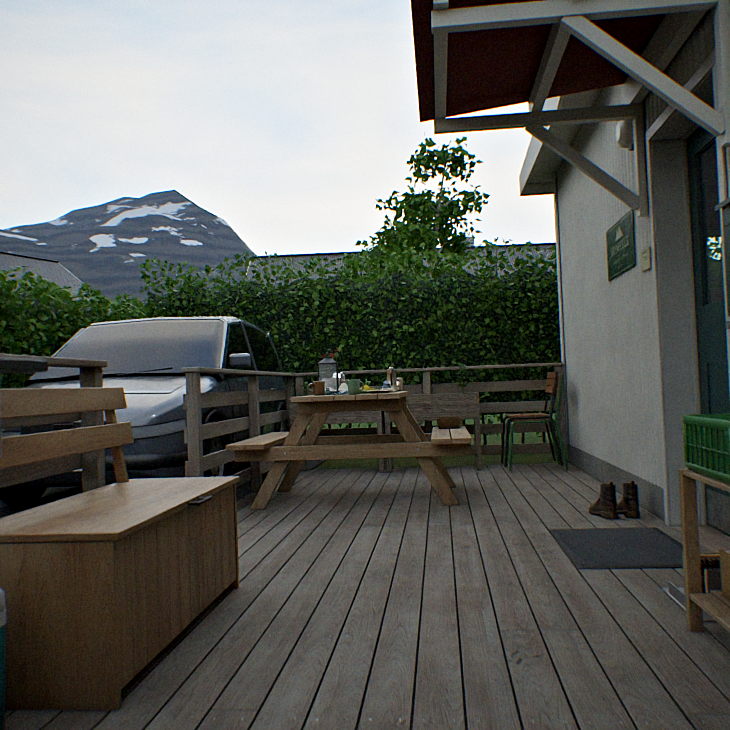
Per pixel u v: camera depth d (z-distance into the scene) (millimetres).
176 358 5908
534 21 2983
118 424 2978
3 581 1928
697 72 3229
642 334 4324
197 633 2470
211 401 4907
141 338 6202
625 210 4631
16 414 2289
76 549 1909
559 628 2383
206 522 2658
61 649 1906
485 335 8416
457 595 2796
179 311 8681
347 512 4738
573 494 5117
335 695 1930
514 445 7085
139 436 4881
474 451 7124
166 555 2266
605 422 5426
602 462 5560
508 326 8256
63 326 7954
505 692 1909
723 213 2702
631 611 2525
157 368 5809
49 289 7325
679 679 1948
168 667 2173
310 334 8527
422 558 3410
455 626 2440
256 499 4997
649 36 3698
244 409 6271
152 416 4922
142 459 4856
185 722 1807
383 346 8501
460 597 2767
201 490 2639
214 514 2754
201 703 1914
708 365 3799
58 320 7706
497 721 1748
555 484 5635
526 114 4179
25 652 1916
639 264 4332
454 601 2720
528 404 7081
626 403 4764
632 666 2049
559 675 2008
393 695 1917
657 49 3586
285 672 2100
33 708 1910
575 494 5114
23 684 1915
